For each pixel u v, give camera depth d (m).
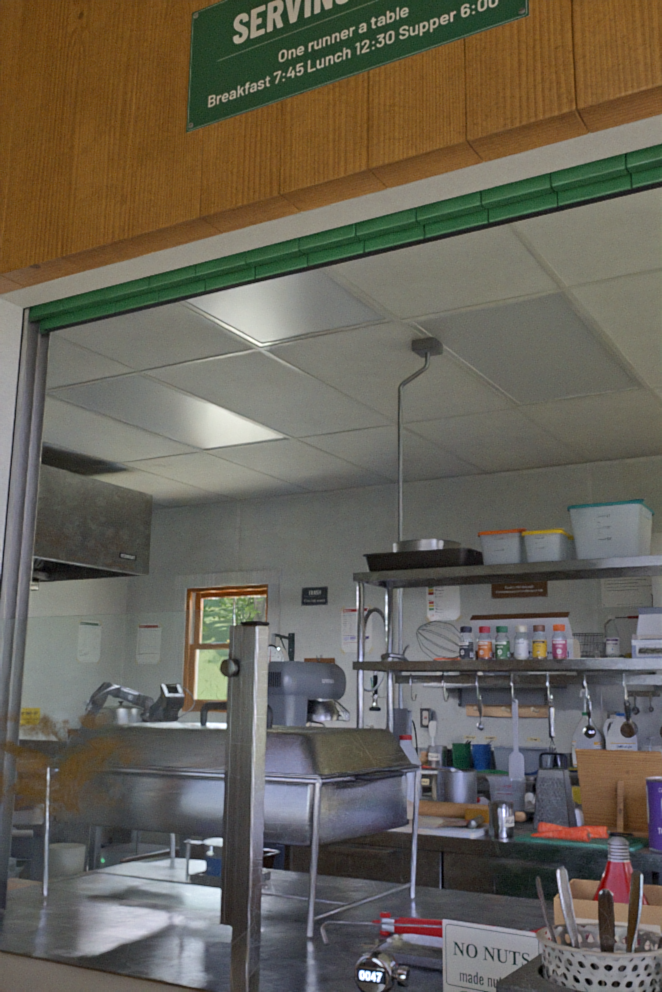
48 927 1.439
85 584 6.791
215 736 1.571
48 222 1.548
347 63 1.302
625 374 4.102
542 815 2.929
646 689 5.213
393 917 1.439
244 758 1.113
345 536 6.316
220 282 1.550
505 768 5.268
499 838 2.734
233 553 6.735
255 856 1.092
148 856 3.667
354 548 6.266
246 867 1.085
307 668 3.387
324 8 1.341
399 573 3.291
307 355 3.908
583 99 1.121
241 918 1.076
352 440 5.188
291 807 1.461
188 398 4.505
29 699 6.264
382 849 2.842
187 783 1.563
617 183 1.246
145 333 3.692
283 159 1.329
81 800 1.664
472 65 1.205
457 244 2.940
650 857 2.484
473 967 1.042
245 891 1.080
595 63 1.122
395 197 1.327
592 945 0.902
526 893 2.624
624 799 2.863
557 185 1.261
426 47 1.243
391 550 6.130
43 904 1.611
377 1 1.297
